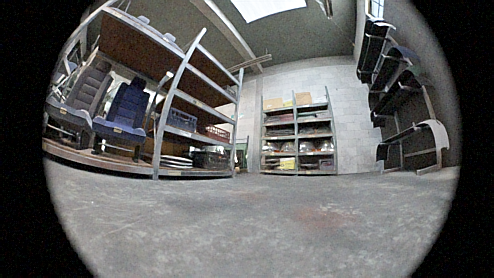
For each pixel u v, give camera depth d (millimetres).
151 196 410
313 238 233
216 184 1064
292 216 414
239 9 1757
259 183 1325
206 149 4219
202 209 435
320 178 1685
